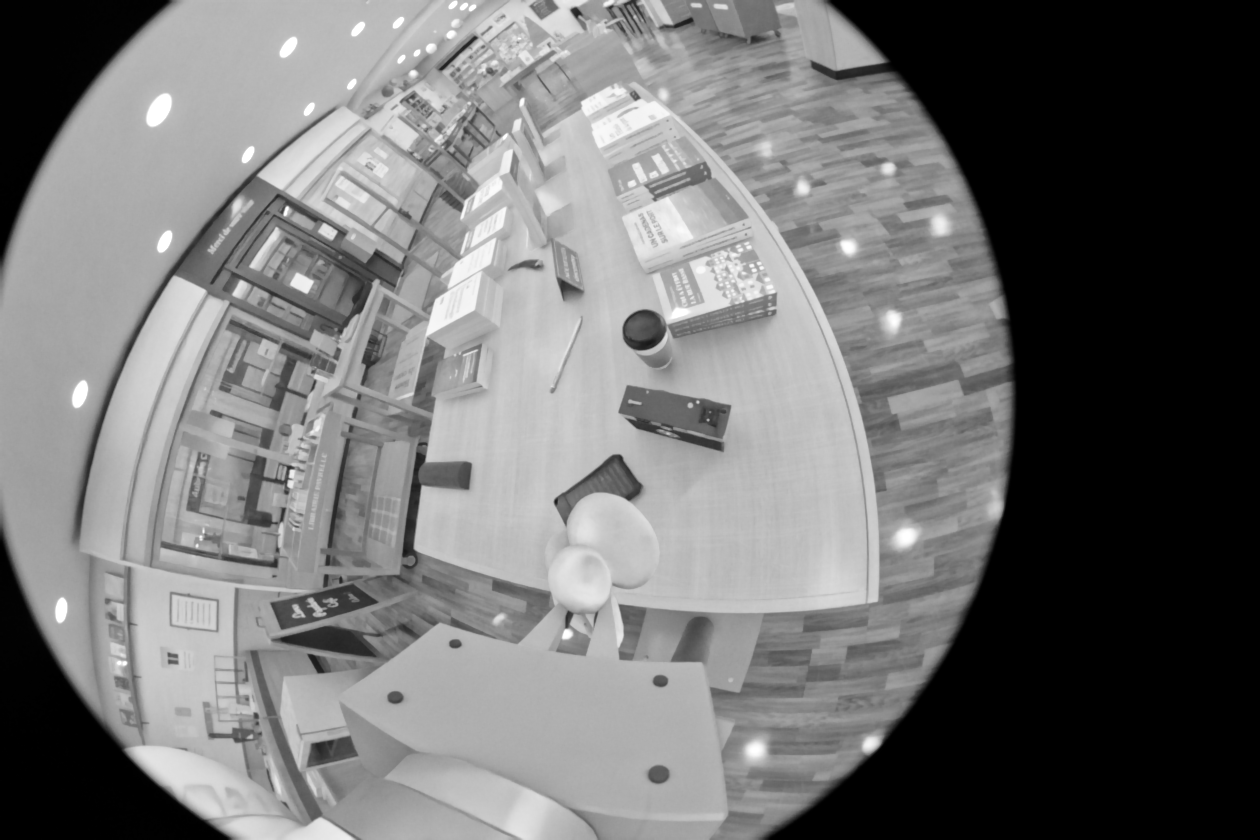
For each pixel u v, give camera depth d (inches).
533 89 182.50
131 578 52.43
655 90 72.80
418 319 124.56
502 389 26.48
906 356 18.03
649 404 13.78
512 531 20.54
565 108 117.52
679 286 15.74
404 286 156.77
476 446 26.22
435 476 26.39
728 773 13.67
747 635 23.73
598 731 2.22
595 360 20.88
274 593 101.49
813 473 9.43
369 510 83.38
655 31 93.41
